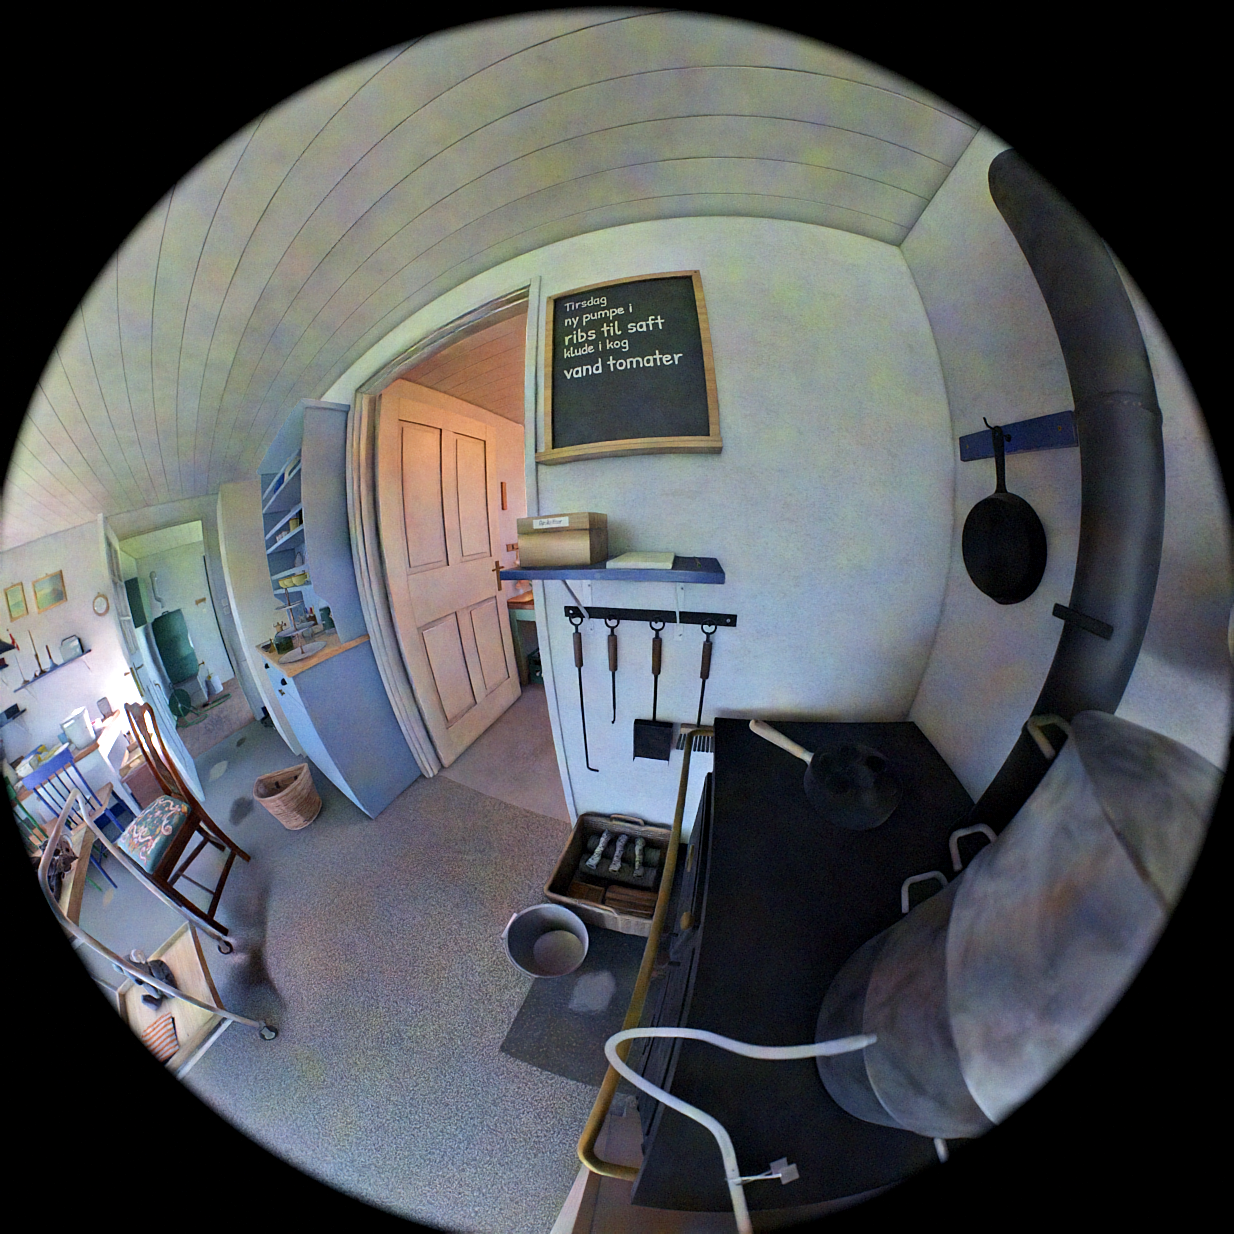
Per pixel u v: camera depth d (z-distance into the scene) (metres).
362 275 0.241
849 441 0.428
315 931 0.360
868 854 0.257
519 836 1.078
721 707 0.722
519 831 1.105
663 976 0.352
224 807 0.574
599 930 0.686
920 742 0.431
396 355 0.589
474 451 1.463
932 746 0.405
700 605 0.653
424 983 0.377
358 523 0.904
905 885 0.146
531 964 0.507
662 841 0.926
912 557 0.457
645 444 0.511
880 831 0.284
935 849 0.205
